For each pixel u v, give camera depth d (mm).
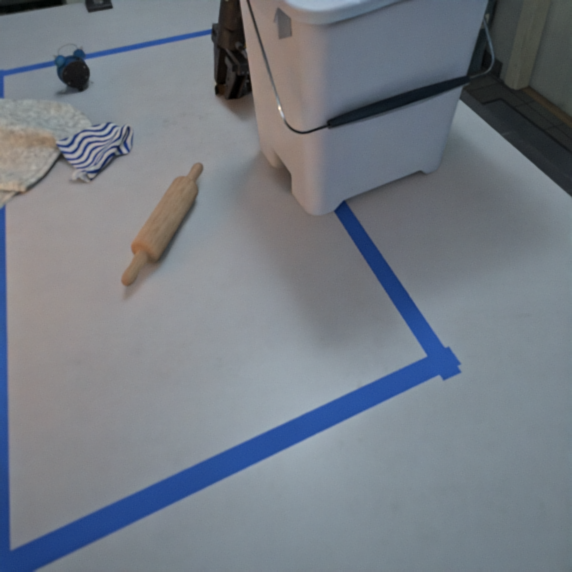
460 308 711
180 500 540
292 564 501
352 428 594
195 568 498
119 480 553
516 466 566
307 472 560
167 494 543
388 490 548
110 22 1314
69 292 725
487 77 2872
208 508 534
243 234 805
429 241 797
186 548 509
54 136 918
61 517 528
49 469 560
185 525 523
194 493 544
